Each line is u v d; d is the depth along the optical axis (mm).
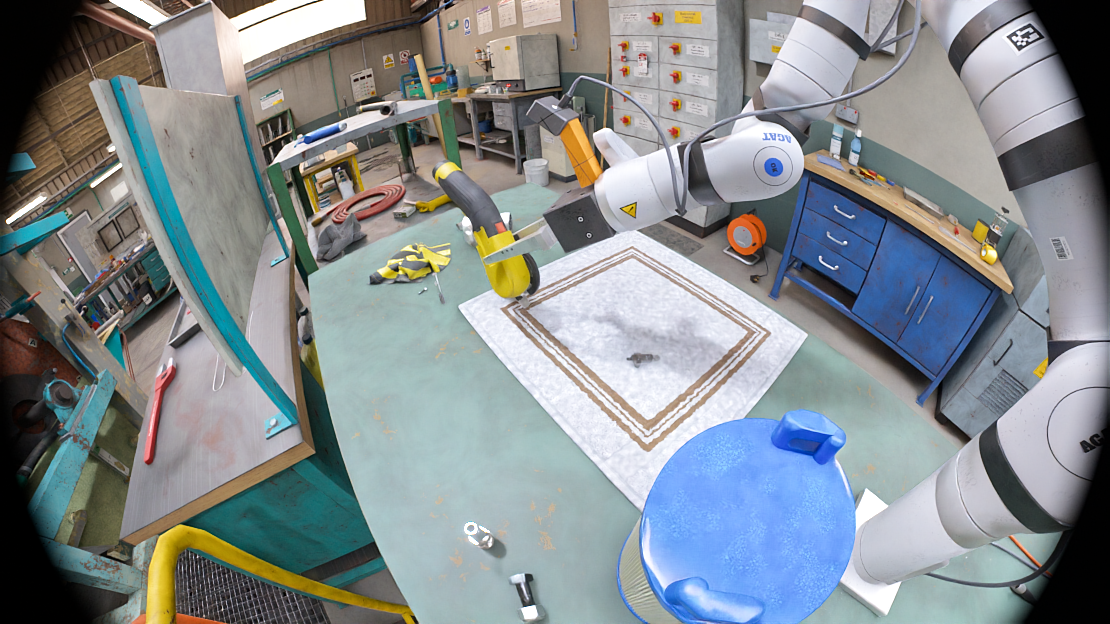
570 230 398
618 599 262
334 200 3109
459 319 596
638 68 2042
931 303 959
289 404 432
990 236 622
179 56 497
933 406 1059
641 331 541
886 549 168
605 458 389
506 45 2828
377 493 360
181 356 554
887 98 1026
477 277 686
